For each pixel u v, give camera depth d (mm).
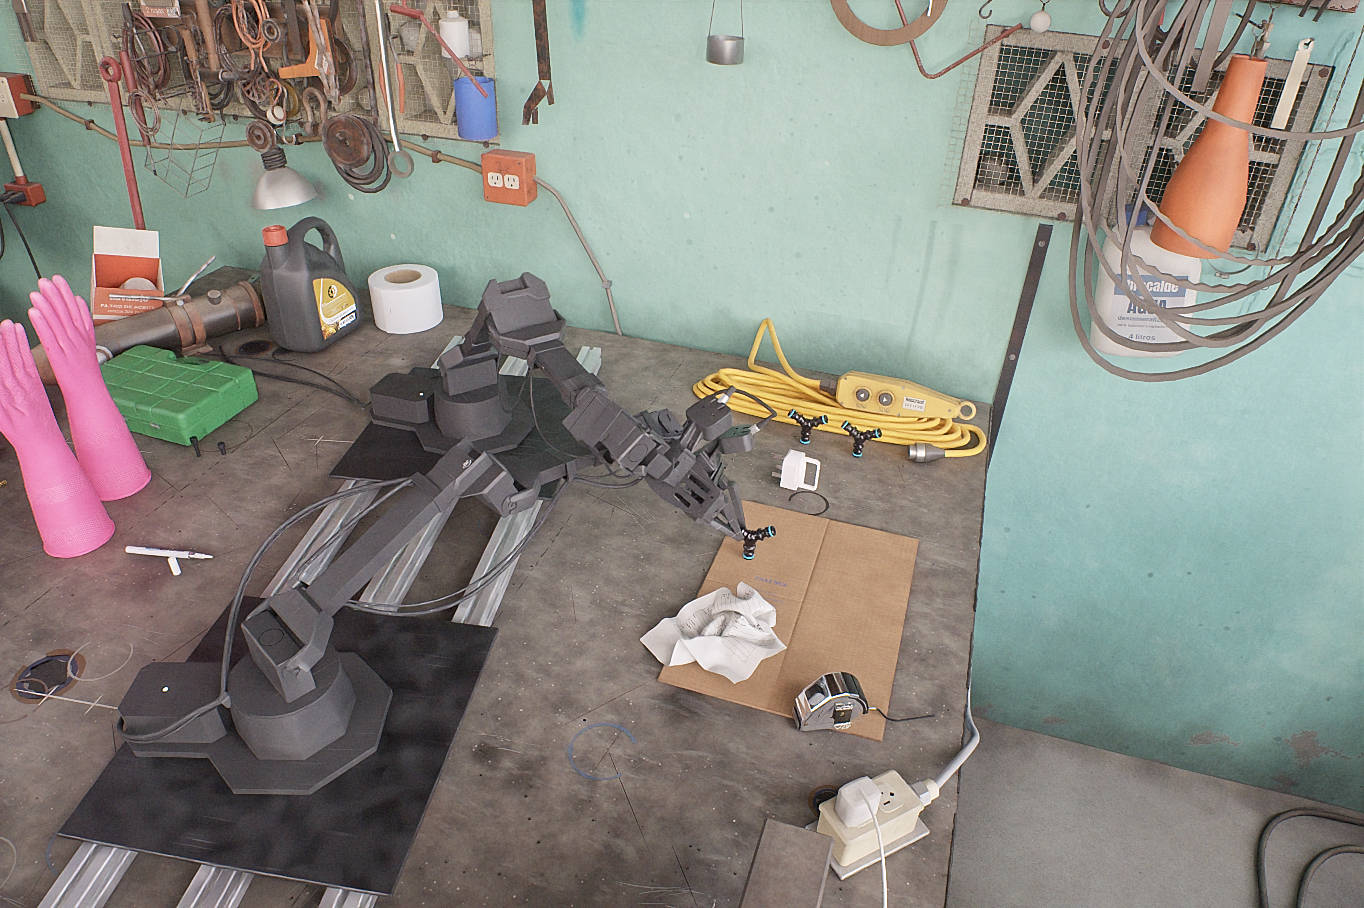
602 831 975
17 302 2682
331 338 1890
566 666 1176
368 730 1009
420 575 1312
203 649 1111
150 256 1838
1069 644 2091
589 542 1390
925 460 1595
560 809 996
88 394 1349
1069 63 1466
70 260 2498
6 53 2164
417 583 1298
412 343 1930
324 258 1862
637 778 1034
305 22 1767
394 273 1995
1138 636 2016
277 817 919
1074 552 1953
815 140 1659
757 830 982
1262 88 1463
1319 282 1282
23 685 1102
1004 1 1435
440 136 1912
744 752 1070
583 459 1180
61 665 1134
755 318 1900
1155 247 1463
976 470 1593
